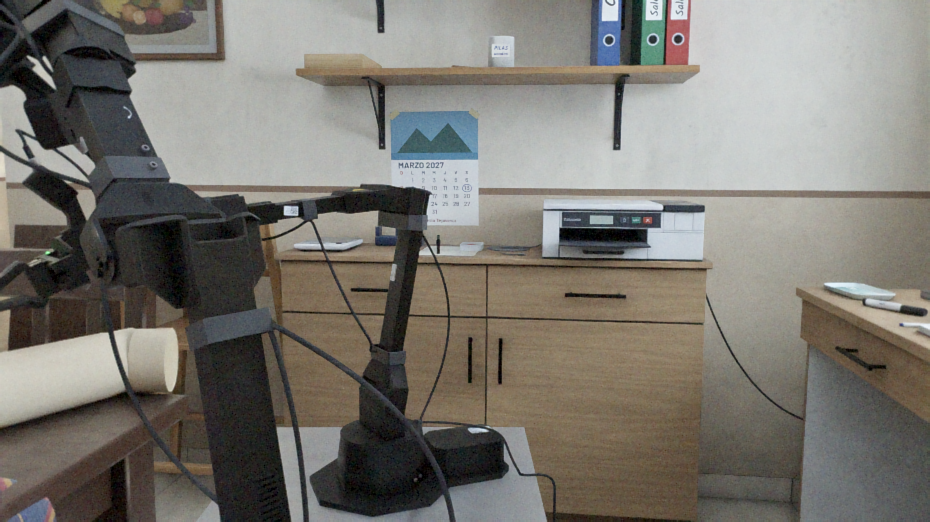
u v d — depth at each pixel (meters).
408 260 1.057
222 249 0.492
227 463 0.471
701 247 1.889
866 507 1.896
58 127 0.650
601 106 2.207
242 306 0.497
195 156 2.364
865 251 2.173
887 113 2.123
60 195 0.803
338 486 1.057
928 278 2.163
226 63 2.318
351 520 0.974
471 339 1.951
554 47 2.203
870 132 2.134
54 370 0.808
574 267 1.937
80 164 2.410
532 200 2.262
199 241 0.482
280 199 2.350
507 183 2.265
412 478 1.046
